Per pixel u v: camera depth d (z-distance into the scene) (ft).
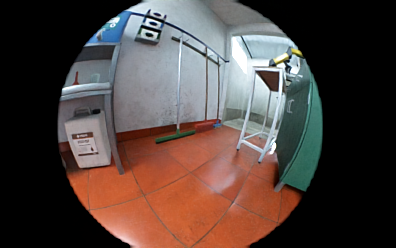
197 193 1.379
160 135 3.480
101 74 1.504
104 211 0.557
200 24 2.852
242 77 8.203
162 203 1.093
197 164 2.183
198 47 3.404
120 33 0.897
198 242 0.528
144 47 2.032
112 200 0.813
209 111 5.509
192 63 3.543
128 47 1.700
